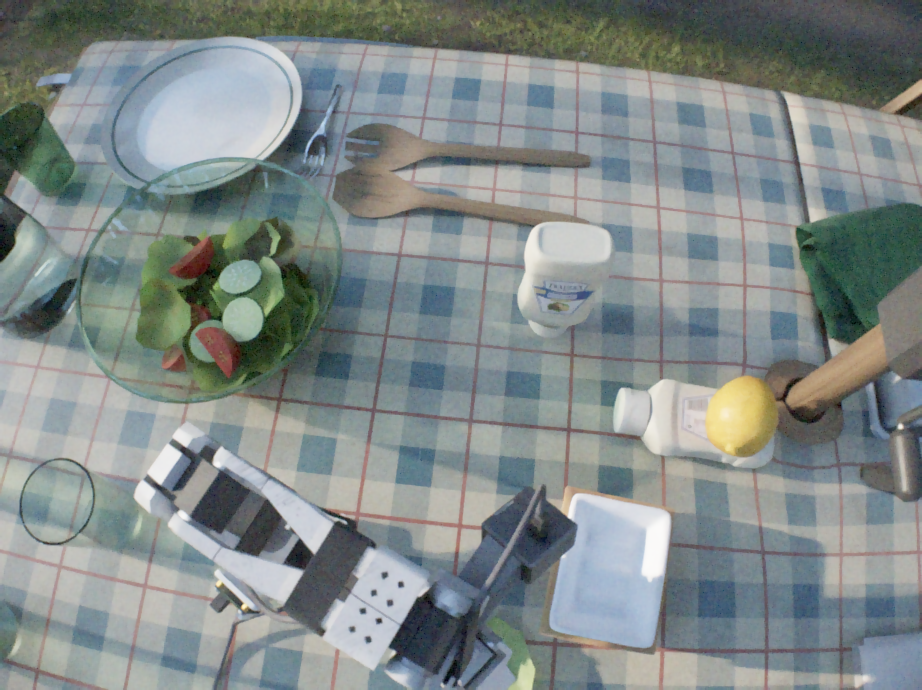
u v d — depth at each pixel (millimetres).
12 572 512
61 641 489
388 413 587
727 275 653
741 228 678
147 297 574
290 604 288
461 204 667
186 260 576
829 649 499
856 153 728
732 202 692
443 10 1879
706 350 617
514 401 593
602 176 701
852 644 498
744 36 1876
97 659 485
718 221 681
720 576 529
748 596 521
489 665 378
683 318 631
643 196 692
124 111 718
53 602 504
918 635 486
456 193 688
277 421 581
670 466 569
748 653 500
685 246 666
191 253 582
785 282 651
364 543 300
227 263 629
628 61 1803
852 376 497
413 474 564
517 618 514
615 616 495
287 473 562
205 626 504
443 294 638
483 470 566
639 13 1898
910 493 408
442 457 571
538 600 521
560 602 476
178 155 699
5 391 586
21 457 558
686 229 675
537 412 589
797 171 713
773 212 688
